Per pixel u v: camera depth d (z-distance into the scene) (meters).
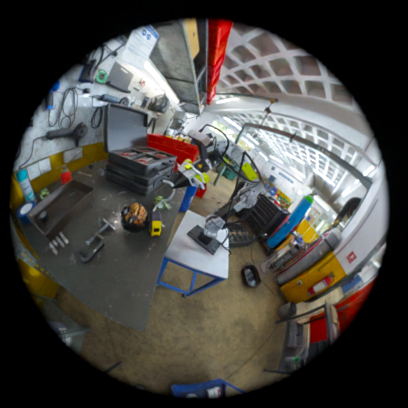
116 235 0.345
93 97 0.244
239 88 1.801
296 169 6.061
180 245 0.570
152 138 0.905
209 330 0.653
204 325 0.697
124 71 0.254
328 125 0.748
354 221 0.444
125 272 0.262
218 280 0.531
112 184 0.553
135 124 0.662
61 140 0.217
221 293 1.093
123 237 0.356
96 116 0.390
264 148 7.413
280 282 1.350
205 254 0.586
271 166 9.317
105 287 0.186
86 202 0.342
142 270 0.298
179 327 0.617
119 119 0.475
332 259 0.627
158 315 0.657
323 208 3.373
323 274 0.684
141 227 0.363
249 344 0.498
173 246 0.547
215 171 6.498
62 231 0.193
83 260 0.185
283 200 8.296
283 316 0.783
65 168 0.301
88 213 0.329
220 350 0.446
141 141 0.787
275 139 4.188
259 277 1.361
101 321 0.328
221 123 6.021
